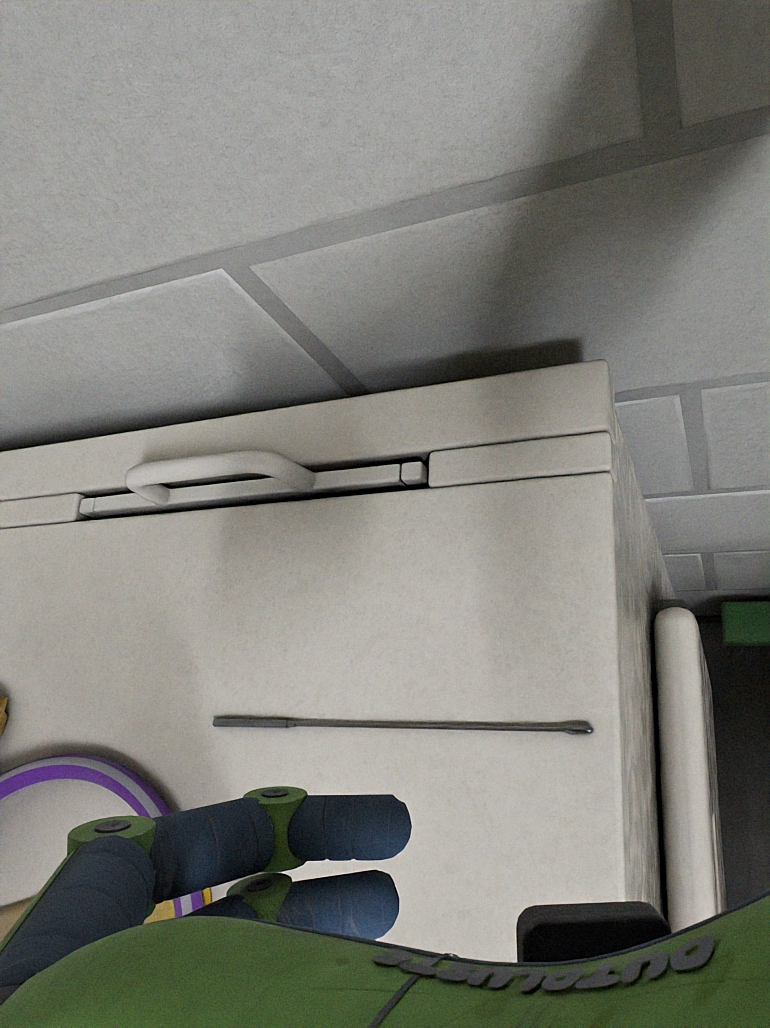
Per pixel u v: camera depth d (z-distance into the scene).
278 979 0.061
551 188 0.291
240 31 0.232
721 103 0.247
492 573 0.338
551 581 0.326
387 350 0.419
